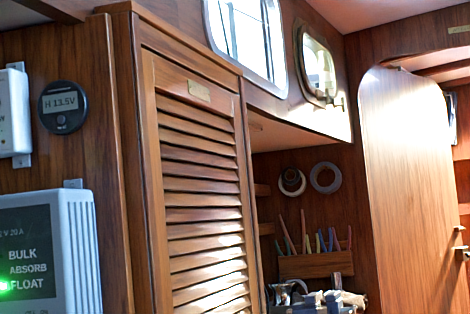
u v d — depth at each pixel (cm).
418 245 297.3
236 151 126.2
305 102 209.2
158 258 86.1
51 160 87.2
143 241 85.0
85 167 85.9
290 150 276.7
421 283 294.7
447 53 345.0
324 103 228.9
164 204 91.5
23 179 88.0
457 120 429.4
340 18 251.8
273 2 192.3
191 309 97.6
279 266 271.4
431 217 310.9
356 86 271.4
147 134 87.4
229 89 126.7
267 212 277.6
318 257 267.6
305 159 274.9
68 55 87.5
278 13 192.5
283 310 239.2
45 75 88.2
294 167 271.4
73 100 85.6
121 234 84.0
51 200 78.4
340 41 268.3
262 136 228.8
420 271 295.5
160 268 87.8
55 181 86.8
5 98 85.0
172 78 99.7
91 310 81.3
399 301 277.8
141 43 90.8
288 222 275.1
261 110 168.2
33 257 78.5
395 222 284.0
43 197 78.7
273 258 275.8
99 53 86.3
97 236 84.8
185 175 101.0
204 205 107.0
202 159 108.8
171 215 94.7
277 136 232.7
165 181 94.3
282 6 198.7
